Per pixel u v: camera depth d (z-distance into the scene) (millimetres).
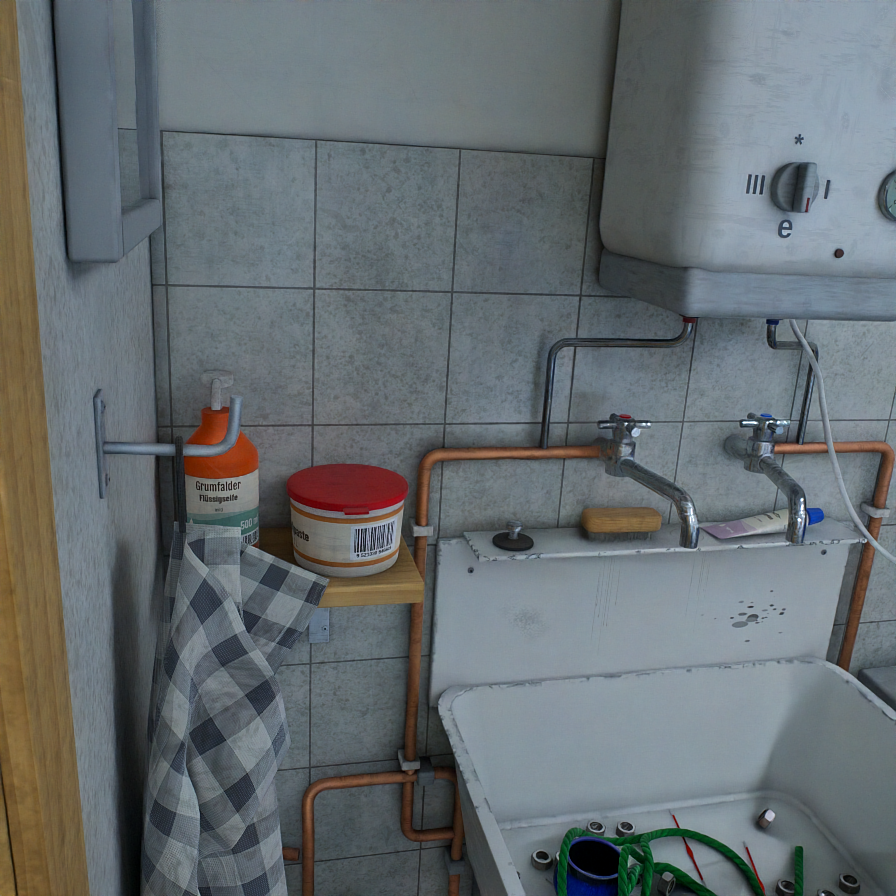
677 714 1181
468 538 1034
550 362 987
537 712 1132
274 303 923
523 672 1120
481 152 923
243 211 888
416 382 984
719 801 1214
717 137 742
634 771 1180
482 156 925
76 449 465
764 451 1029
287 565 696
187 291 899
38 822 313
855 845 1112
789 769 1226
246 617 693
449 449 993
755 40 719
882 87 757
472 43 895
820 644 1219
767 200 765
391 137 906
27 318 307
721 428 1091
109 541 578
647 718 1172
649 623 1141
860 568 1184
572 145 950
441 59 894
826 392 1109
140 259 796
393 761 1132
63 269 435
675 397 1063
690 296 791
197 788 590
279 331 933
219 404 809
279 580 695
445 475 1026
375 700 1098
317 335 943
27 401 305
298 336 939
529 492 1058
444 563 1047
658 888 1037
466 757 969
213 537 565
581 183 957
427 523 1014
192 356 920
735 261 781
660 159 802
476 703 1109
